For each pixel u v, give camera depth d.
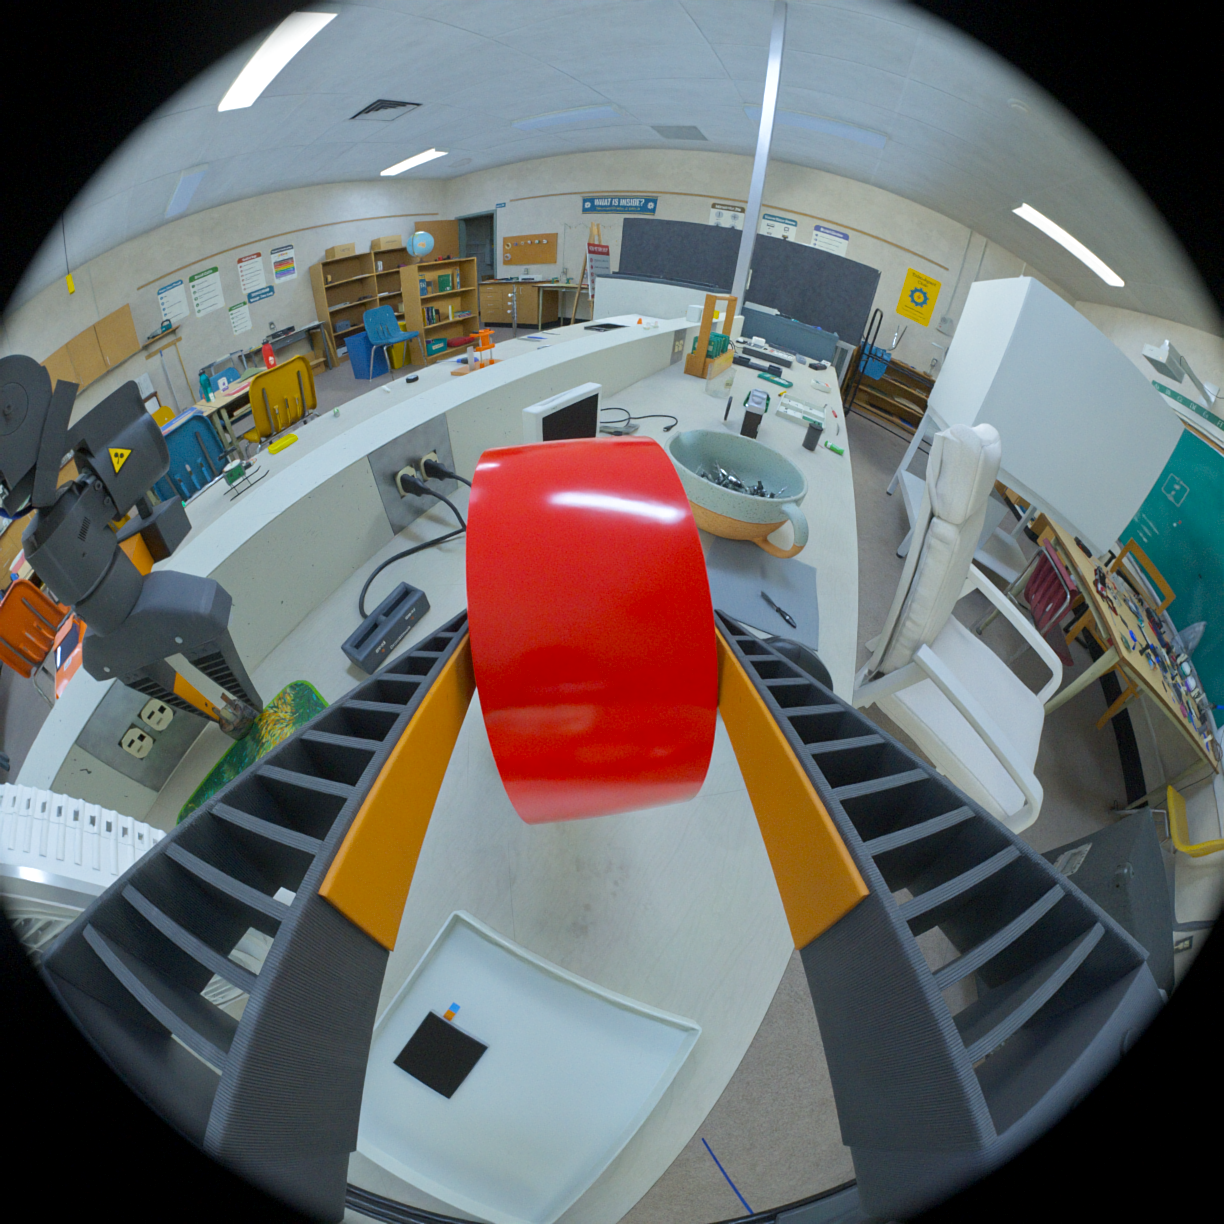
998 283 0.767
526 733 0.076
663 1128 0.095
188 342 1.966
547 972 0.177
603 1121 0.099
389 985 0.151
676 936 0.199
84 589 0.075
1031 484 1.062
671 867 0.232
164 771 0.186
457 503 0.478
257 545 0.257
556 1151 0.077
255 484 0.516
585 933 0.199
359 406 0.740
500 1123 0.090
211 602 0.160
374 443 0.351
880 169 1.451
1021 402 0.891
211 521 0.443
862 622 1.434
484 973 0.171
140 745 0.159
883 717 1.145
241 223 1.542
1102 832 0.346
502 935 0.189
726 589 0.409
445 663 0.069
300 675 0.296
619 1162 0.072
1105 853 0.271
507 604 0.074
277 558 0.283
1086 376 0.576
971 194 0.981
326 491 0.310
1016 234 1.056
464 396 0.442
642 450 0.096
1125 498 0.681
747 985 0.173
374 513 0.382
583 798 0.088
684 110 1.455
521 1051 0.135
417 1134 0.067
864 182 1.896
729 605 0.394
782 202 2.590
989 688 0.748
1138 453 0.521
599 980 0.177
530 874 0.222
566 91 1.208
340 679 0.300
